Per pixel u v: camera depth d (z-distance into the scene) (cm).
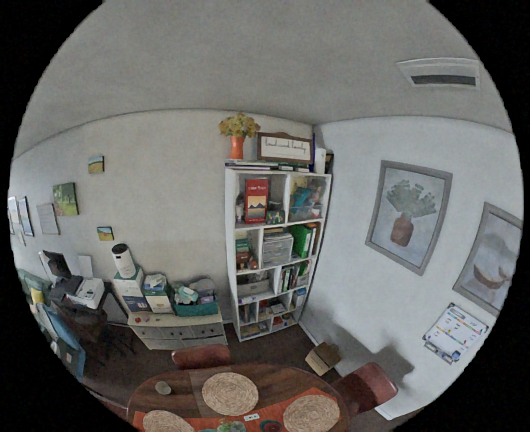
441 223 48.0
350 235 114.6
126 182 95.2
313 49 34.4
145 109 83.6
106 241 94.7
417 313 52.0
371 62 31.7
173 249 125.1
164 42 25.2
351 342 96.8
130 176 95.7
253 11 19.2
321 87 62.8
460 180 36.8
